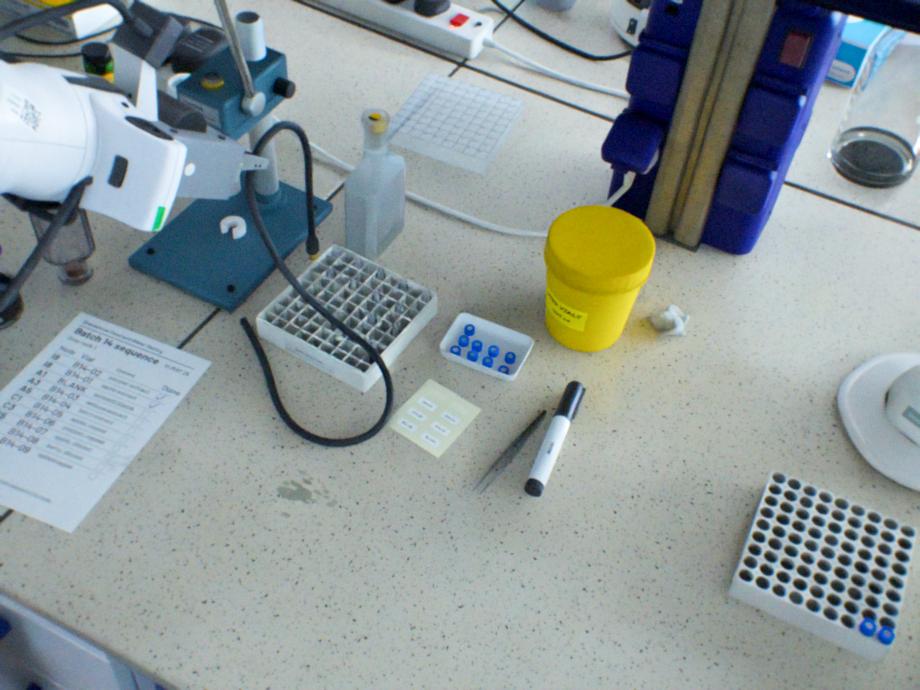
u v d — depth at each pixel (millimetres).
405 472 974
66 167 704
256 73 1030
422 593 894
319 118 1318
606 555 932
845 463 1019
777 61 1027
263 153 1125
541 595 901
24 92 669
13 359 1031
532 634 877
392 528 934
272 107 1069
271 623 868
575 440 1013
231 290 1087
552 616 889
